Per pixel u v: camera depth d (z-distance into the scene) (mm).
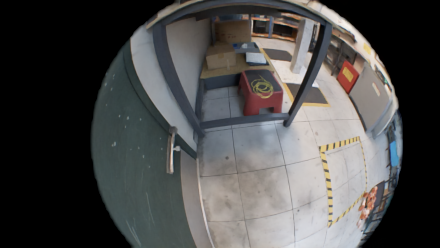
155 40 122
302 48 783
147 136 260
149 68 209
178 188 412
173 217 289
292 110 673
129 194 116
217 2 70
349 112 990
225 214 613
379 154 765
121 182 98
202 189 669
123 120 136
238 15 913
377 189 414
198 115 710
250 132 829
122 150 131
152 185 242
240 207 636
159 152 326
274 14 346
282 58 1294
